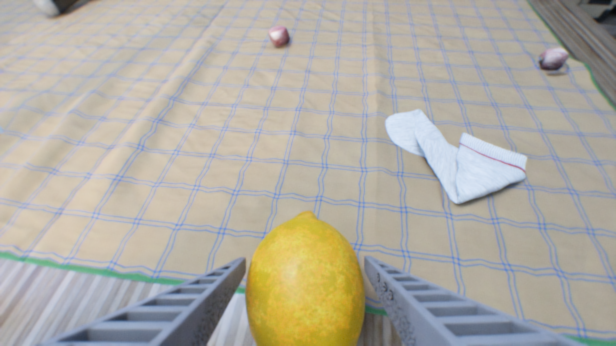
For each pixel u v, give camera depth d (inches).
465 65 13.82
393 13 17.69
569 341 2.34
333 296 4.91
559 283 7.31
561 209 8.68
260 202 9.18
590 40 15.18
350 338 4.97
